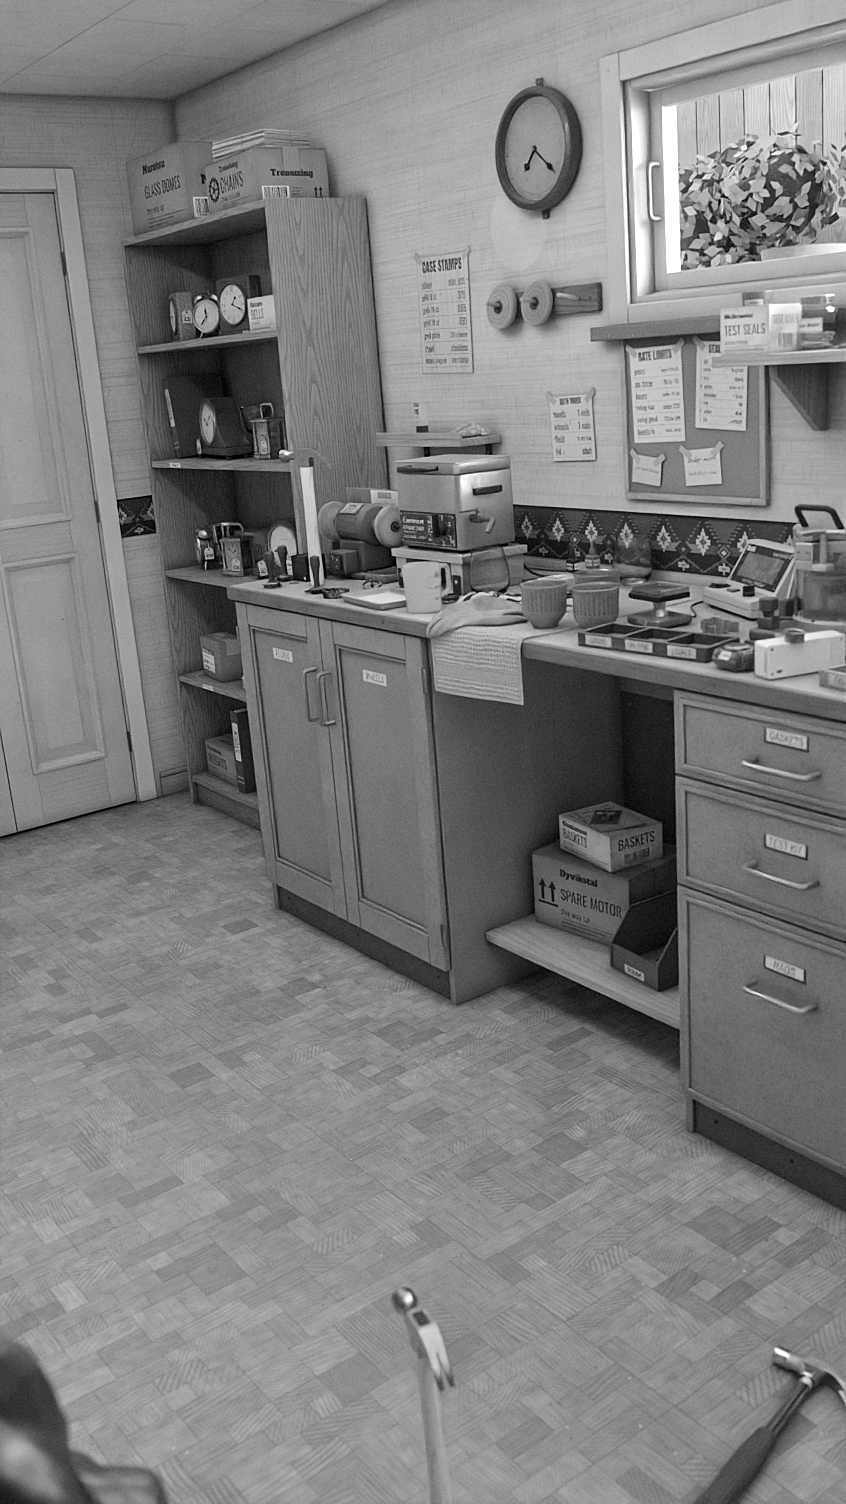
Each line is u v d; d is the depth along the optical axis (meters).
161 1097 2.671
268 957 3.279
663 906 2.790
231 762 4.312
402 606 2.860
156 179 3.787
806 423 2.540
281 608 3.130
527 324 3.099
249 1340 1.972
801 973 2.082
